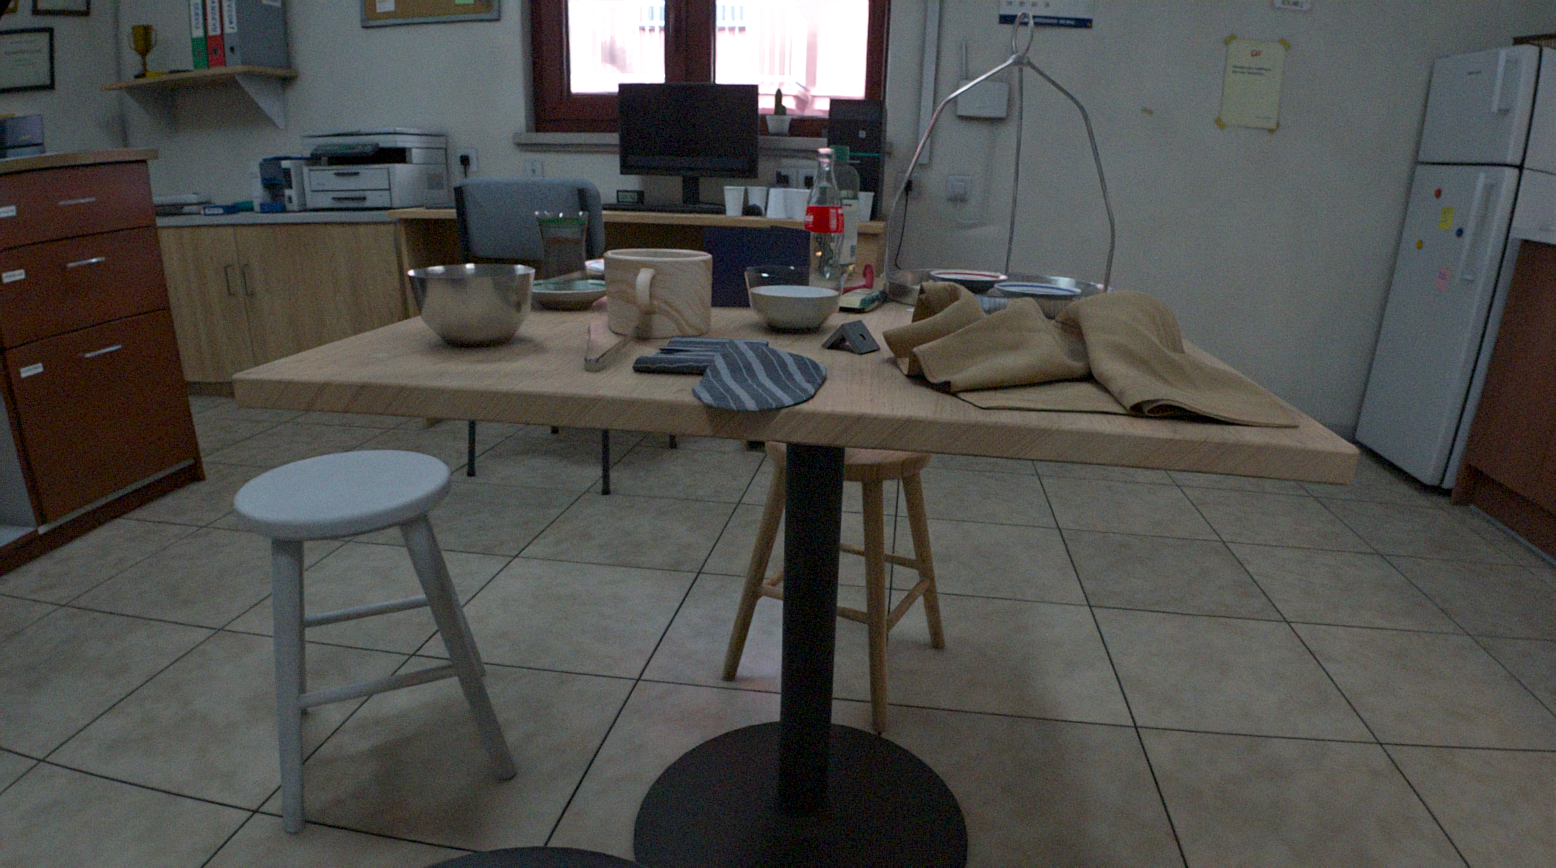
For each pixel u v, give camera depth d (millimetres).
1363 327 3065
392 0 2960
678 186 3148
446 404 566
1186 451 525
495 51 3018
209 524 2050
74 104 2948
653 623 1701
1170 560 2100
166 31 3073
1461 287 2491
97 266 1872
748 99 2815
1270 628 1785
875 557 1344
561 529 2120
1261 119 2832
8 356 1647
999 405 558
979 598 1864
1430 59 2678
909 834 1160
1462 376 2504
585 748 1324
